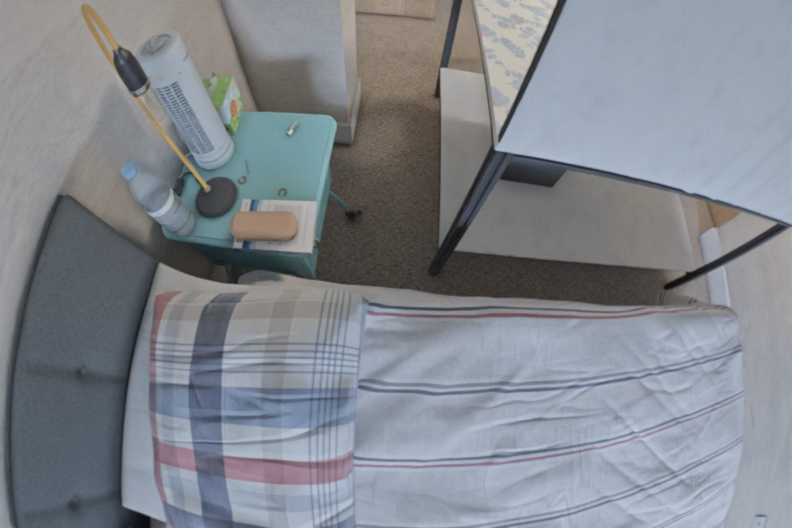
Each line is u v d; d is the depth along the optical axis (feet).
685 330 2.425
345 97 4.759
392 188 5.354
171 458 1.601
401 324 2.555
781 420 1.921
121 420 1.987
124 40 2.019
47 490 1.017
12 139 1.206
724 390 2.115
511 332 2.483
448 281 4.758
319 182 2.841
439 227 4.290
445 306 2.644
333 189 5.335
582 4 1.034
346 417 1.966
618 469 1.975
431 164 5.549
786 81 0.781
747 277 3.614
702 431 1.961
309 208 2.663
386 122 5.900
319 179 2.854
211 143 2.623
